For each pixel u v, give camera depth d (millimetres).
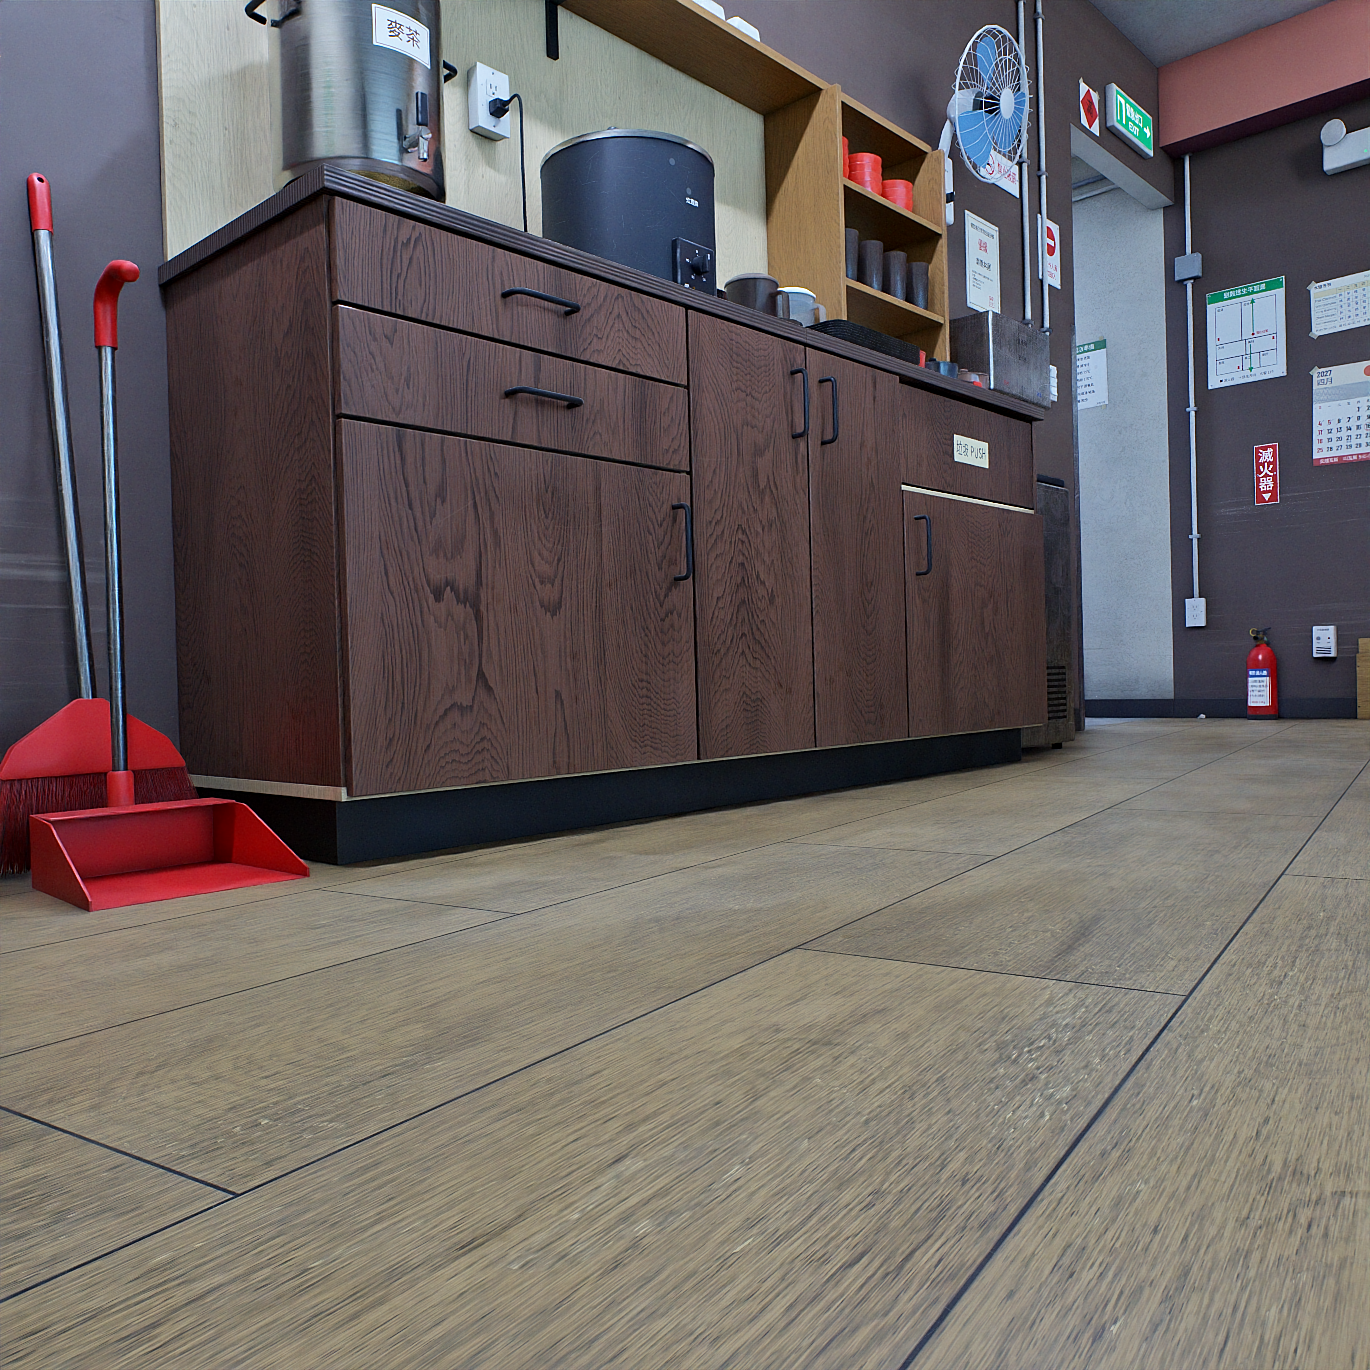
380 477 1503
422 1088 675
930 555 2446
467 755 1600
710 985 883
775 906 1178
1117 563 5222
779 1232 489
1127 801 2004
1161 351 5064
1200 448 4963
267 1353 410
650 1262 467
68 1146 603
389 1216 514
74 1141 609
